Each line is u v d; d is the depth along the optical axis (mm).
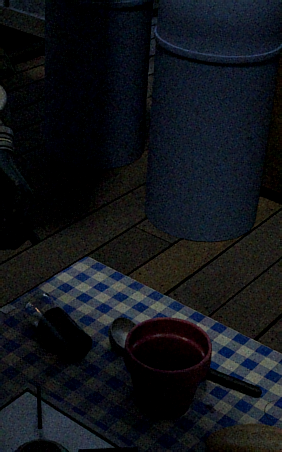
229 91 2893
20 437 1204
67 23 3361
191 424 1359
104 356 1492
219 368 1481
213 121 2952
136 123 3663
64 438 1208
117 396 1407
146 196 3329
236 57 2821
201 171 3061
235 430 1292
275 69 2976
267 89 2975
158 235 3244
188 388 1319
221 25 2769
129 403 1394
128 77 3498
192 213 3160
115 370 1462
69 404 1385
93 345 1517
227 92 2894
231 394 1425
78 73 3451
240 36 2791
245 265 3102
